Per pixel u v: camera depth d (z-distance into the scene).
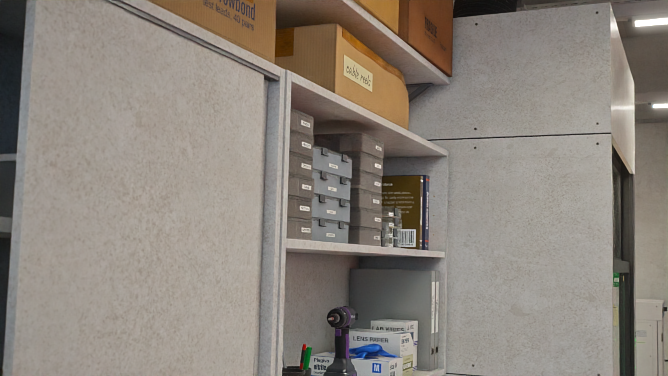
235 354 1.451
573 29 2.601
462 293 2.662
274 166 1.601
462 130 2.716
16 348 0.980
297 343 2.351
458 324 2.657
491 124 2.678
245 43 1.501
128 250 1.179
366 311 2.670
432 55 2.532
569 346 2.511
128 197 1.180
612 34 2.626
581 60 2.582
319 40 1.906
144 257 1.213
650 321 5.899
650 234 6.548
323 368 2.297
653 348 5.873
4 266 1.350
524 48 2.659
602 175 2.521
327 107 1.921
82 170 1.092
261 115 1.553
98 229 1.119
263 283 1.585
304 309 2.397
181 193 1.304
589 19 2.584
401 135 2.307
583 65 2.578
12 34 1.357
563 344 2.519
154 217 1.237
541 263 2.570
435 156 2.724
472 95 2.714
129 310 1.179
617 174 3.571
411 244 2.581
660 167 6.568
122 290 1.165
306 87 1.713
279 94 1.613
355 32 2.159
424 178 2.649
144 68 1.220
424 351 2.579
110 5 1.150
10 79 1.367
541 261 2.570
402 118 2.346
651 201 6.570
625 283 3.505
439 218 2.697
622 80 3.007
